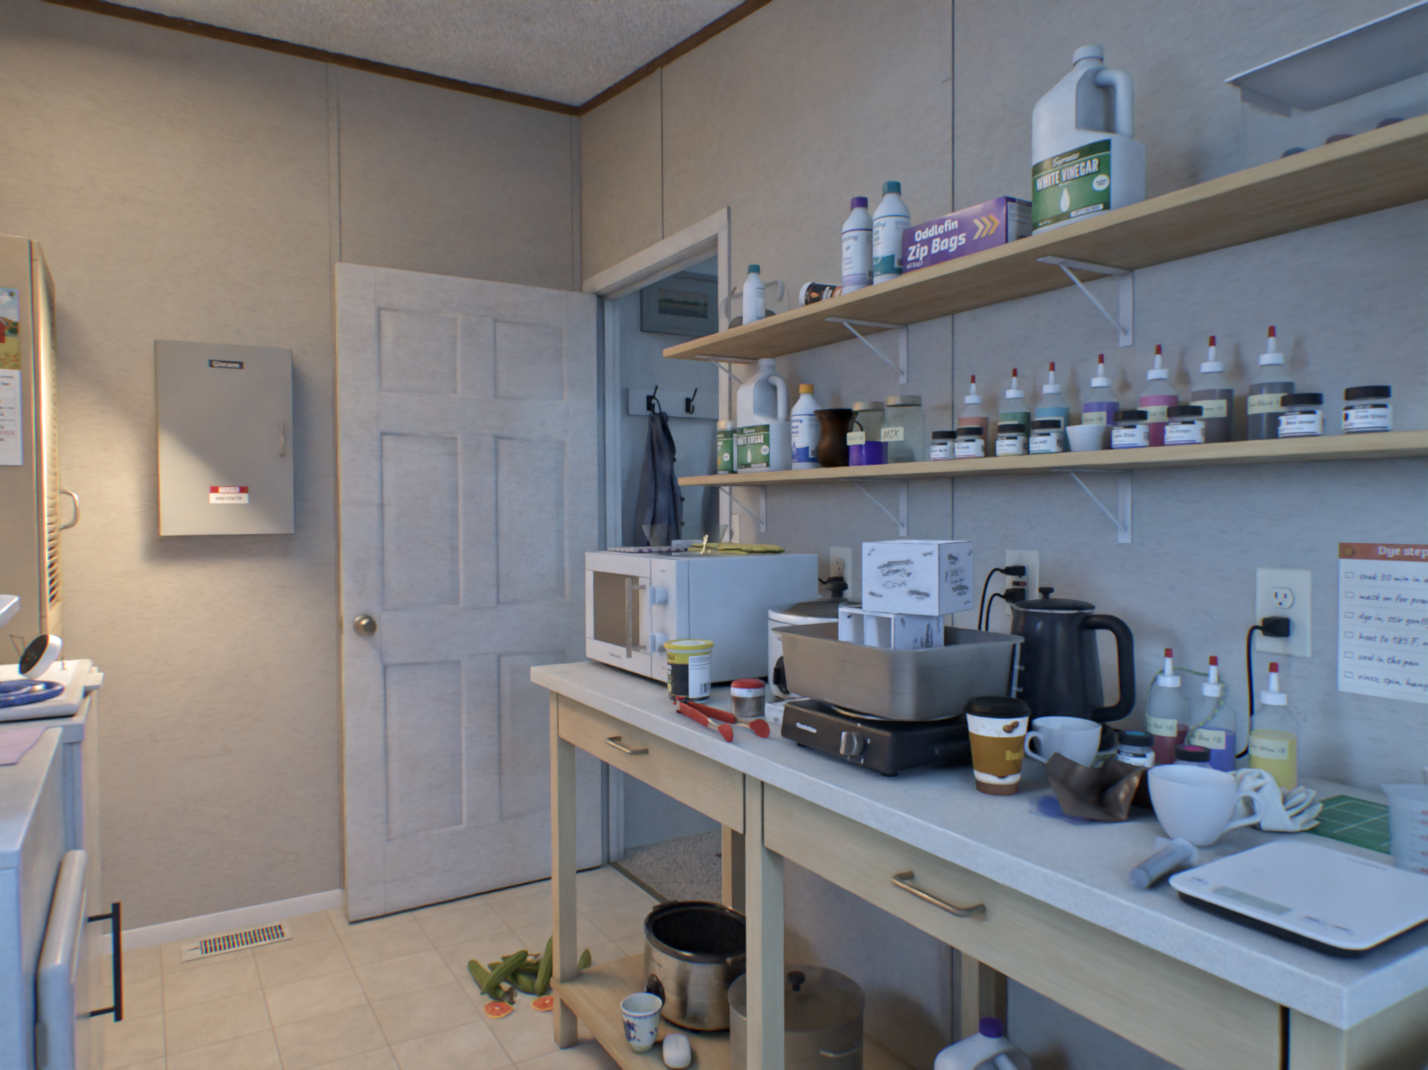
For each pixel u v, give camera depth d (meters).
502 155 3.330
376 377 2.975
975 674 1.362
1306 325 1.332
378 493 2.985
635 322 3.602
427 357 3.060
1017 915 1.072
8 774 1.317
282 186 2.979
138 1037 2.342
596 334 3.373
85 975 1.382
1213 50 1.439
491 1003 2.480
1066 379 1.678
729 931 2.254
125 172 2.768
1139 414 1.368
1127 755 1.316
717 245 2.750
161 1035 2.350
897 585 1.454
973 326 1.861
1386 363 1.248
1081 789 1.185
